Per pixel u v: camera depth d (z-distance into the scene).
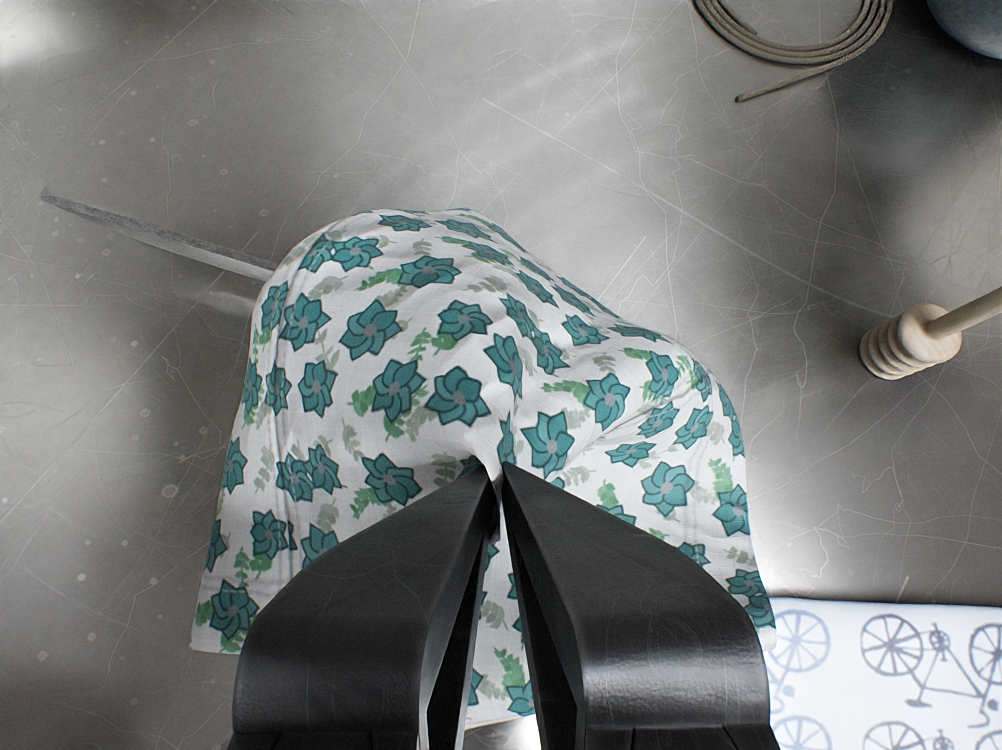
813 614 0.197
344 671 0.067
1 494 0.212
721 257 0.244
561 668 0.105
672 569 0.082
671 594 0.075
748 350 0.235
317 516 0.182
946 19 0.262
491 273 0.181
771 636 0.177
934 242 0.249
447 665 0.106
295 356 0.178
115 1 0.261
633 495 0.218
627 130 0.256
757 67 0.266
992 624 0.197
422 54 0.261
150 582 0.208
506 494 0.134
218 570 0.196
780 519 0.221
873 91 0.265
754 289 0.241
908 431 0.230
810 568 0.217
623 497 0.218
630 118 0.257
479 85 0.258
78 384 0.222
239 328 0.230
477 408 0.139
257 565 0.192
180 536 0.211
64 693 0.199
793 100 0.263
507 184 0.248
